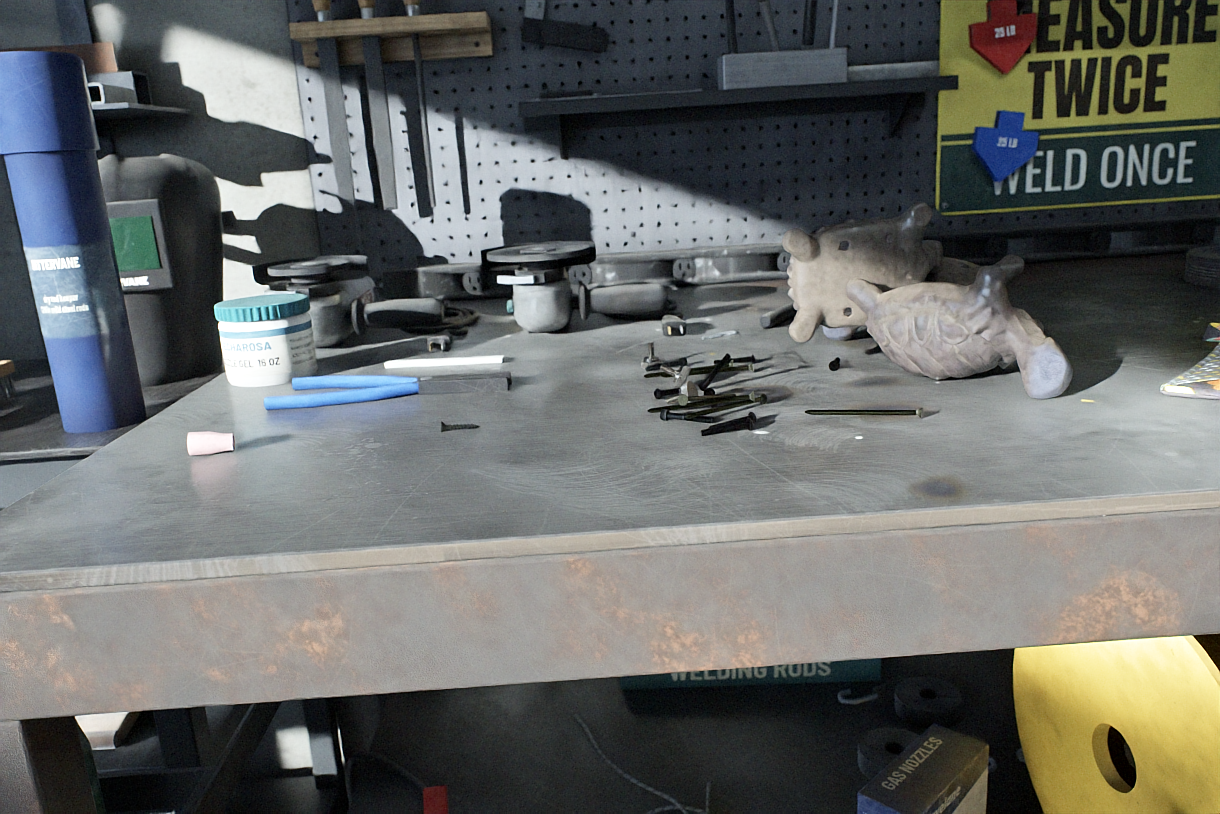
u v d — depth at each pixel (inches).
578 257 43.69
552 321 41.49
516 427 28.49
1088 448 23.51
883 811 34.86
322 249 55.27
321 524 21.69
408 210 54.86
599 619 20.83
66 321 37.69
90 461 27.77
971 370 29.78
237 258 56.02
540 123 53.75
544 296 41.10
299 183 55.04
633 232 55.55
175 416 32.41
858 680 53.54
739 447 25.30
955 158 54.99
